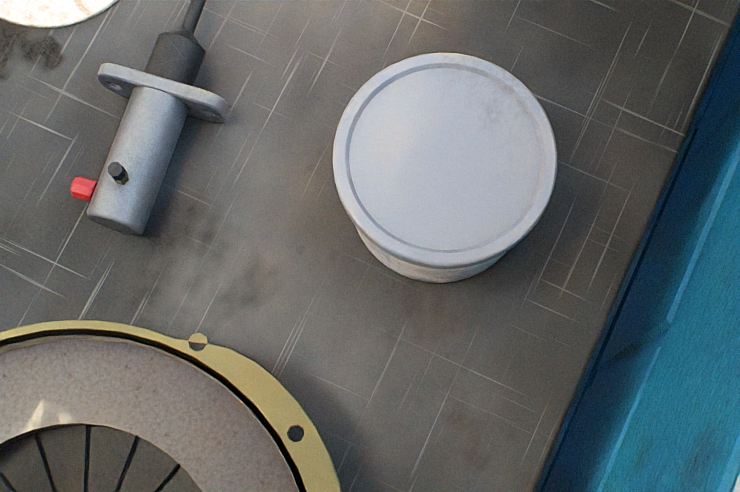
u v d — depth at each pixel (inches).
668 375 21.34
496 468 23.16
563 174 24.64
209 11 25.56
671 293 25.04
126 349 22.60
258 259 24.20
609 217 24.41
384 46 25.35
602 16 25.52
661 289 26.76
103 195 23.30
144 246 24.27
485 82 21.94
